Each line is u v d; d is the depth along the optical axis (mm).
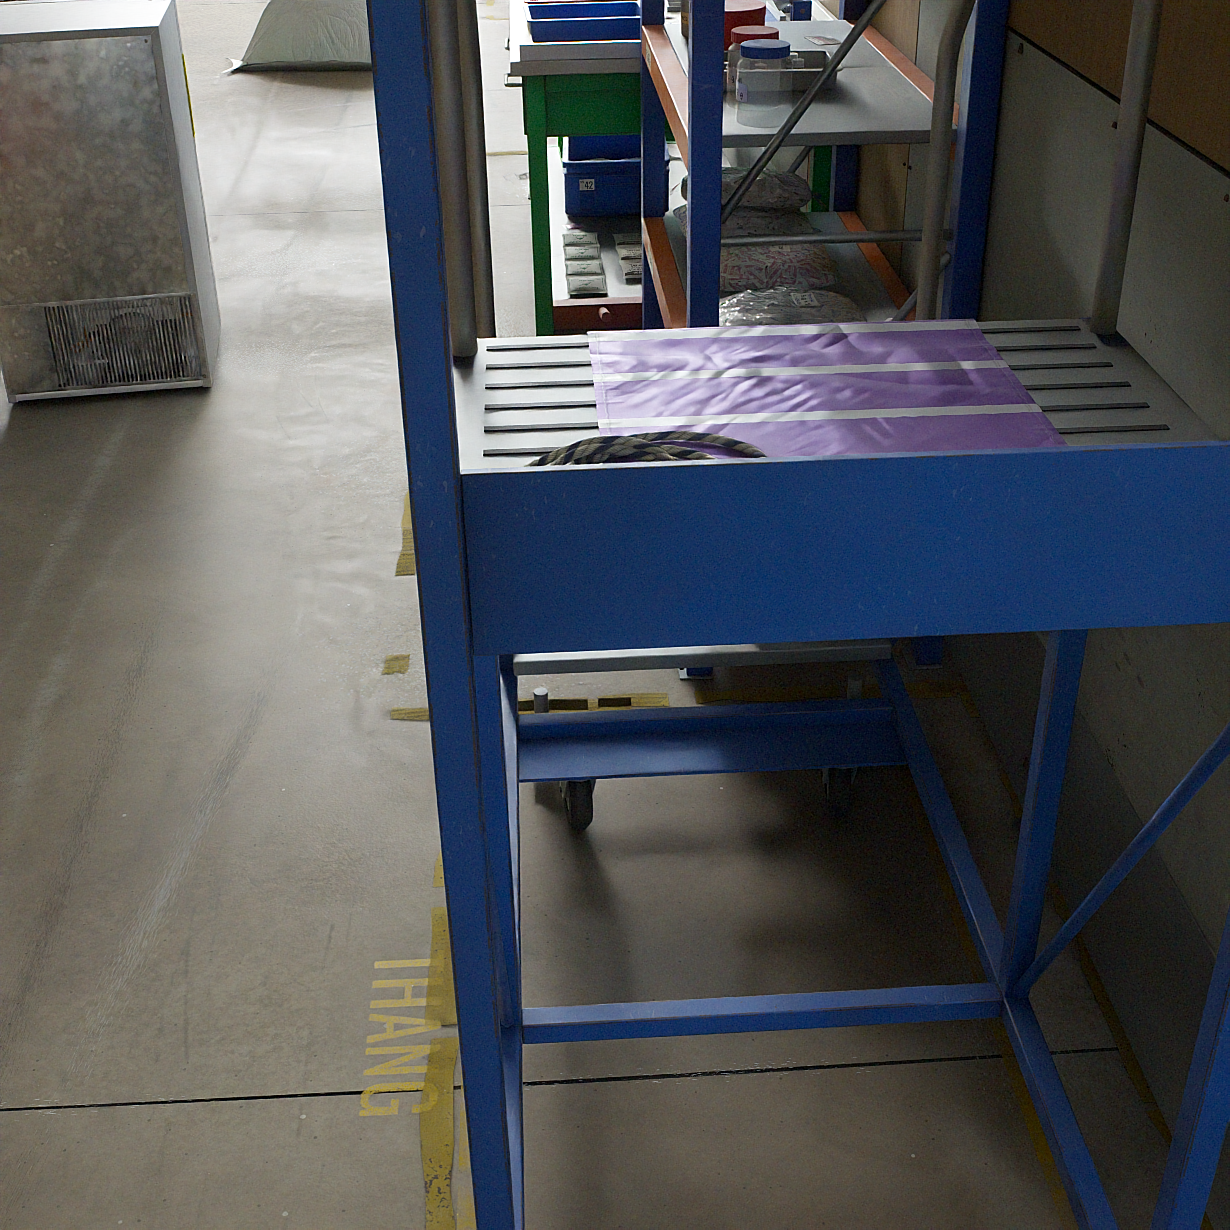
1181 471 985
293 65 7120
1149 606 1034
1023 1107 1870
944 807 2107
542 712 2401
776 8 3442
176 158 3543
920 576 1012
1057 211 2020
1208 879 1639
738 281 2804
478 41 1850
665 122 3312
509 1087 1696
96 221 3582
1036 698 2201
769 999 1804
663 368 1360
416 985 2065
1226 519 1004
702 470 965
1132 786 1847
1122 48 1772
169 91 3495
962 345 1401
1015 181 2189
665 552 992
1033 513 994
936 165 1973
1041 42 2049
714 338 1423
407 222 855
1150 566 1018
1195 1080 1254
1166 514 1000
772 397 1301
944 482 979
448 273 1363
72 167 3515
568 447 1199
